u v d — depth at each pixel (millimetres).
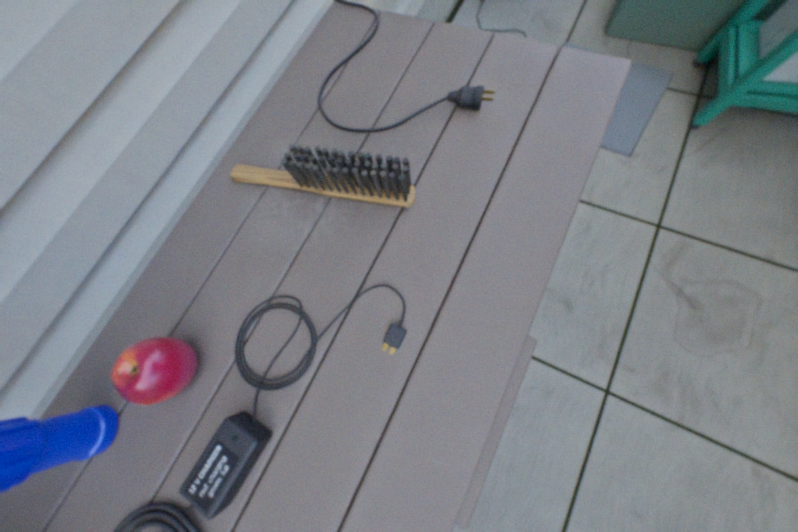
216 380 343
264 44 530
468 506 300
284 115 447
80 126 357
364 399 315
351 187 352
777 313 782
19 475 263
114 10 336
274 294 369
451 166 382
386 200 364
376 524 281
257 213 402
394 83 436
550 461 755
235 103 522
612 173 955
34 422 278
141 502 315
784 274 806
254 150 435
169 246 406
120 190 413
